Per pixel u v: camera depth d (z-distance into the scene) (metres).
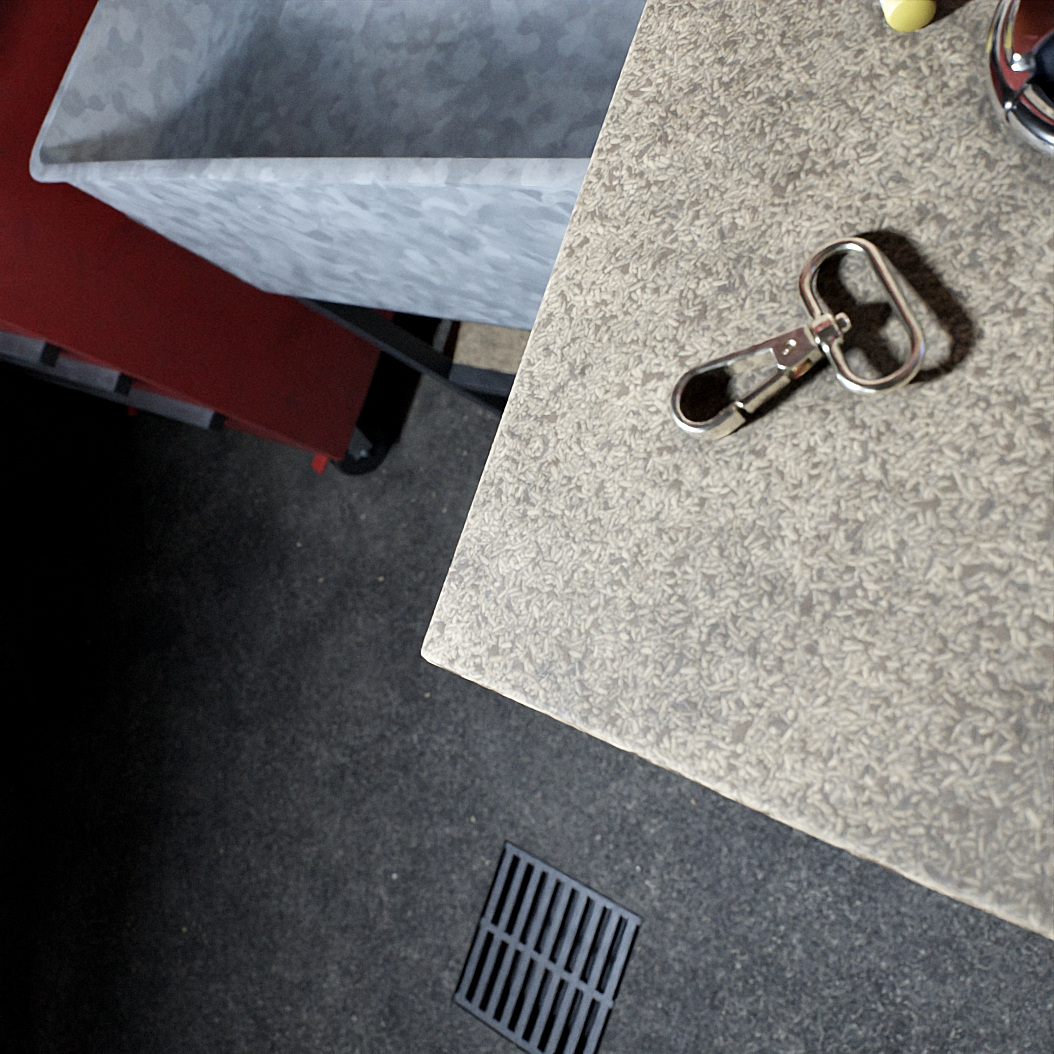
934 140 0.233
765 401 0.239
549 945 1.210
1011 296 0.215
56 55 0.993
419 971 1.307
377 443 1.546
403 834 1.376
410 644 1.453
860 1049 0.986
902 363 0.225
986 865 0.191
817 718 0.217
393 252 0.746
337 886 1.420
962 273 0.222
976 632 0.203
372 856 1.397
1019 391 0.209
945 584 0.208
